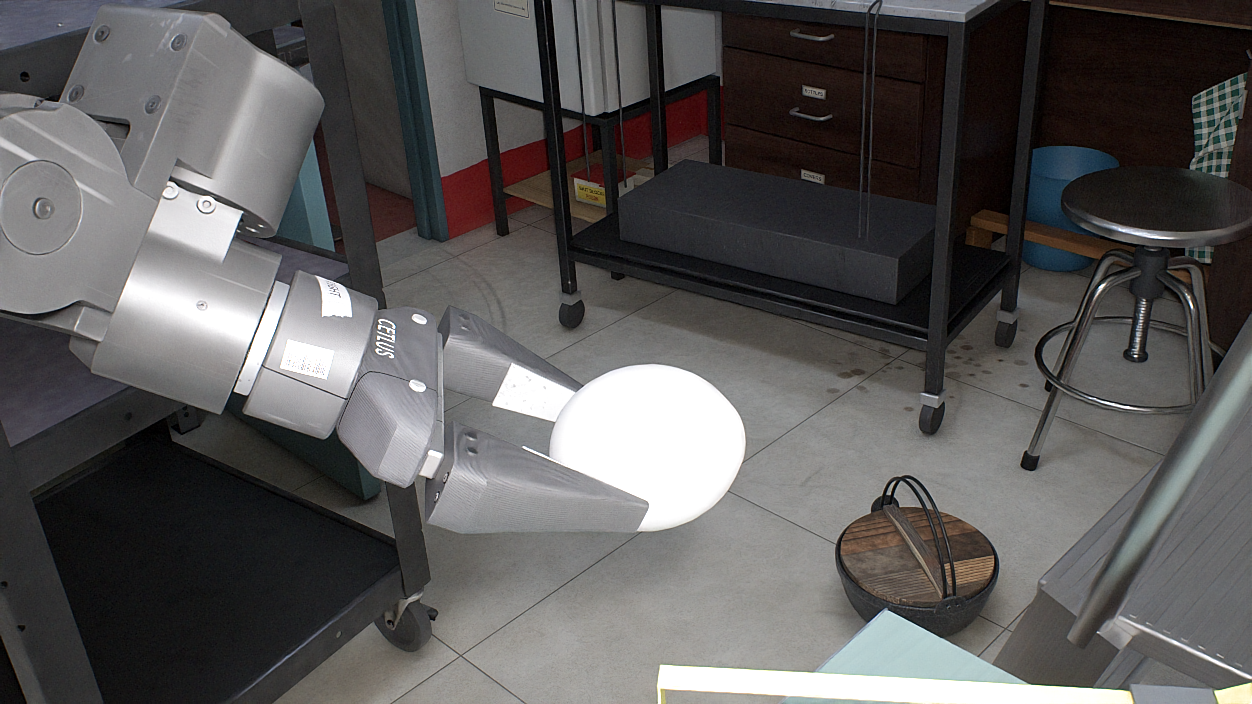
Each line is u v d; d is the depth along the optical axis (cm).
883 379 259.0
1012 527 213.6
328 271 162.6
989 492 222.7
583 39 276.8
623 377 45.6
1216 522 88.9
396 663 193.3
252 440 253.0
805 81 286.7
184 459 212.4
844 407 250.4
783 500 224.2
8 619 132.7
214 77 39.6
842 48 275.8
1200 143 238.8
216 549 189.7
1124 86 292.4
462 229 339.0
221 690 163.0
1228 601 81.9
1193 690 47.9
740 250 256.9
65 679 138.1
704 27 302.4
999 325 263.8
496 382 48.9
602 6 276.1
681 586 205.1
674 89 305.1
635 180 326.8
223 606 177.8
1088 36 293.8
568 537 218.5
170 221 40.1
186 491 203.8
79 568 187.6
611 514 42.8
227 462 246.4
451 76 320.6
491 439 41.2
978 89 283.0
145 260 39.3
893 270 237.2
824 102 285.2
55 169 33.8
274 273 41.3
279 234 211.6
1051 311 280.6
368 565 184.0
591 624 198.3
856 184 287.7
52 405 135.9
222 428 257.9
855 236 245.6
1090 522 213.6
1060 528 212.7
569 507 41.5
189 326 39.6
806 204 261.3
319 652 171.6
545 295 303.4
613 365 271.0
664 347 276.8
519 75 297.8
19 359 145.8
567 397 49.5
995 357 264.2
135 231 36.5
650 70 290.3
